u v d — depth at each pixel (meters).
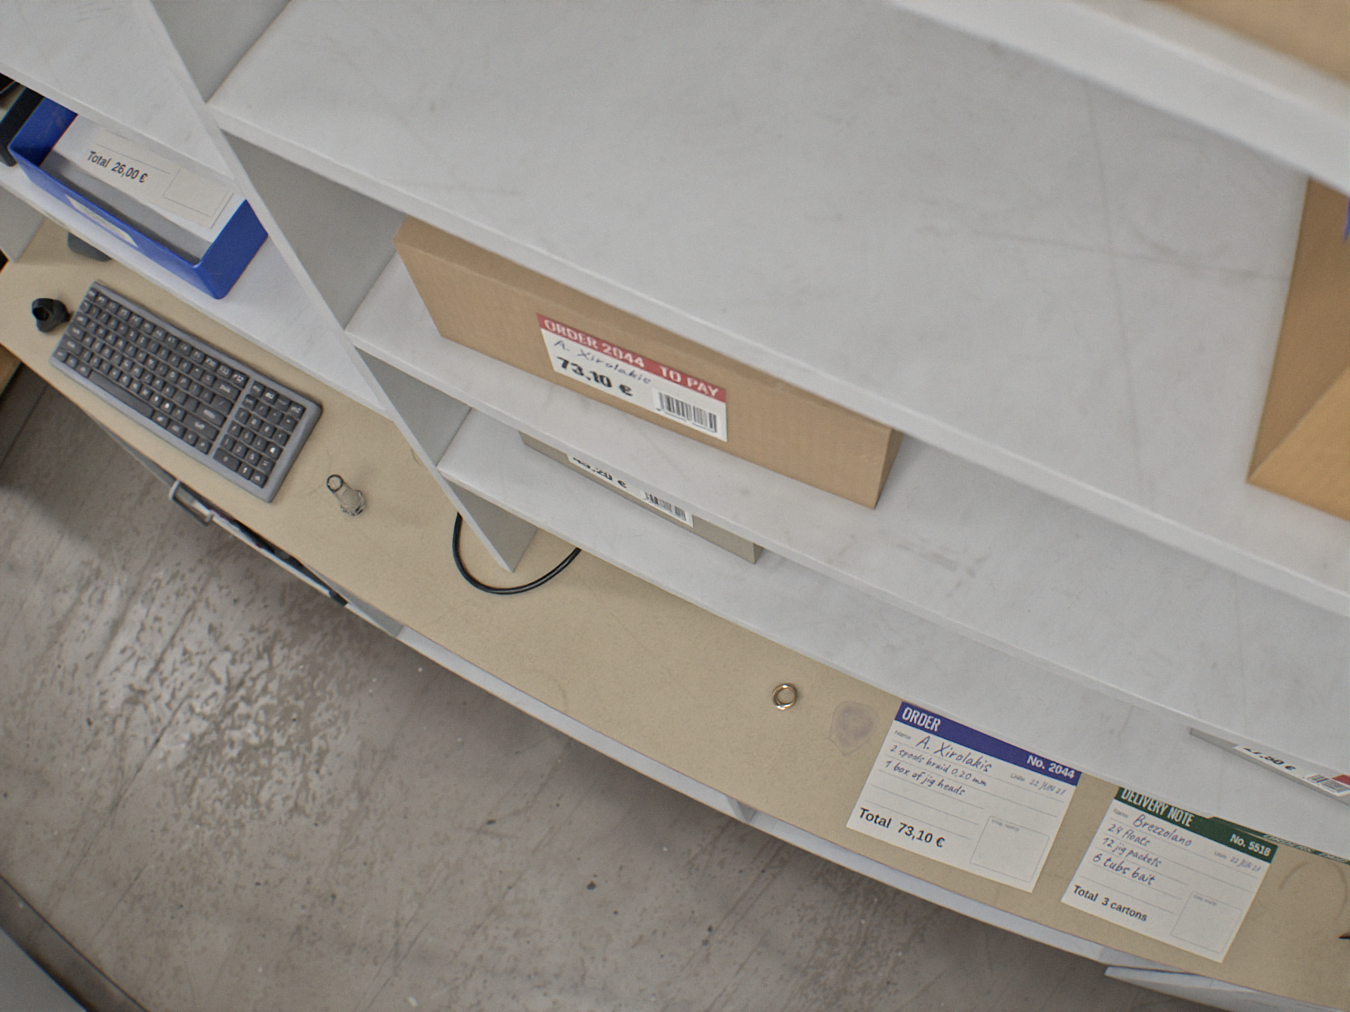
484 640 1.246
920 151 0.534
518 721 2.066
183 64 0.530
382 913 1.879
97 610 2.139
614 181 0.528
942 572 0.699
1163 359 0.484
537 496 0.987
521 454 1.005
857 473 0.678
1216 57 0.253
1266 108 0.255
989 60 0.559
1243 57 0.253
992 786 1.164
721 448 0.733
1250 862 1.104
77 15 0.708
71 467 2.292
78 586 2.162
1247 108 0.258
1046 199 0.521
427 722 2.061
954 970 1.835
